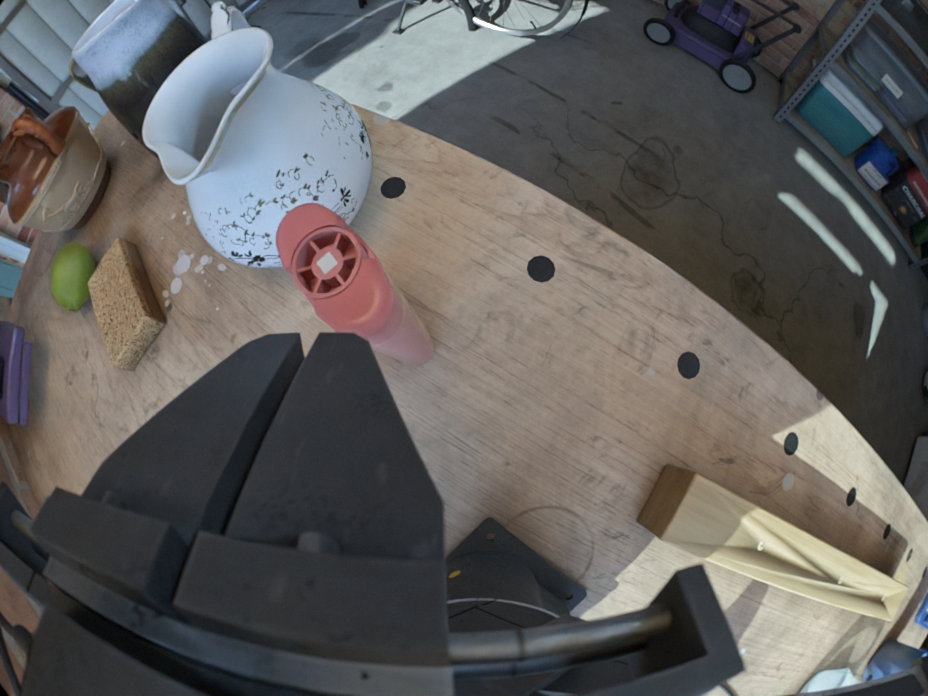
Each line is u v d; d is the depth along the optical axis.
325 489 0.060
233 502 0.062
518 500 0.240
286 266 0.134
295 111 0.161
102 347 0.267
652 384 0.247
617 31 1.328
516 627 0.120
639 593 0.226
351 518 0.055
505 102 1.267
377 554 0.050
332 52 1.352
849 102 0.839
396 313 0.140
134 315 0.238
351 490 0.060
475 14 1.255
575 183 1.209
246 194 0.167
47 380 0.266
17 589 0.117
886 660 0.141
